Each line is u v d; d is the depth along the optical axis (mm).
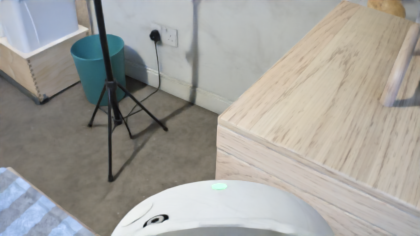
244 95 289
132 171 1397
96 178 1365
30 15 1479
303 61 331
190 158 1454
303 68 322
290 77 310
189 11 1453
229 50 1449
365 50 352
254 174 278
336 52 347
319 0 1120
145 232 63
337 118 268
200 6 1407
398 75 264
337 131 257
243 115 270
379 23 406
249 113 271
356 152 240
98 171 1393
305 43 359
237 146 273
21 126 1590
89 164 1420
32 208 370
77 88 1822
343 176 225
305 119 267
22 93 1788
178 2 1458
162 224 63
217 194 100
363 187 220
